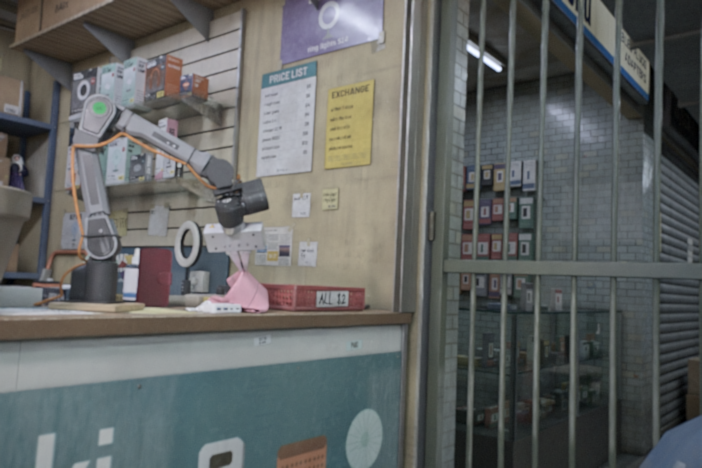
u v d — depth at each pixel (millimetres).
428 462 1854
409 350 1897
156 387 1190
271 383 1429
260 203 1352
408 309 1860
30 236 3627
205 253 2557
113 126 1302
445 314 1898
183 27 2834
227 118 2540
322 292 1647
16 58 3767
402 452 1847
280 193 2328
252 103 2479
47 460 1029
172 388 1218
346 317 1628
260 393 1402
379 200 2025
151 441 1181
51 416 1034
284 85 2362
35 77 3778
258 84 2466
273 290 1619
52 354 1042
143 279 1459
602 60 3207
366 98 2095
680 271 1478
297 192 2271
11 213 1019
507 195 1785
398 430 1842
